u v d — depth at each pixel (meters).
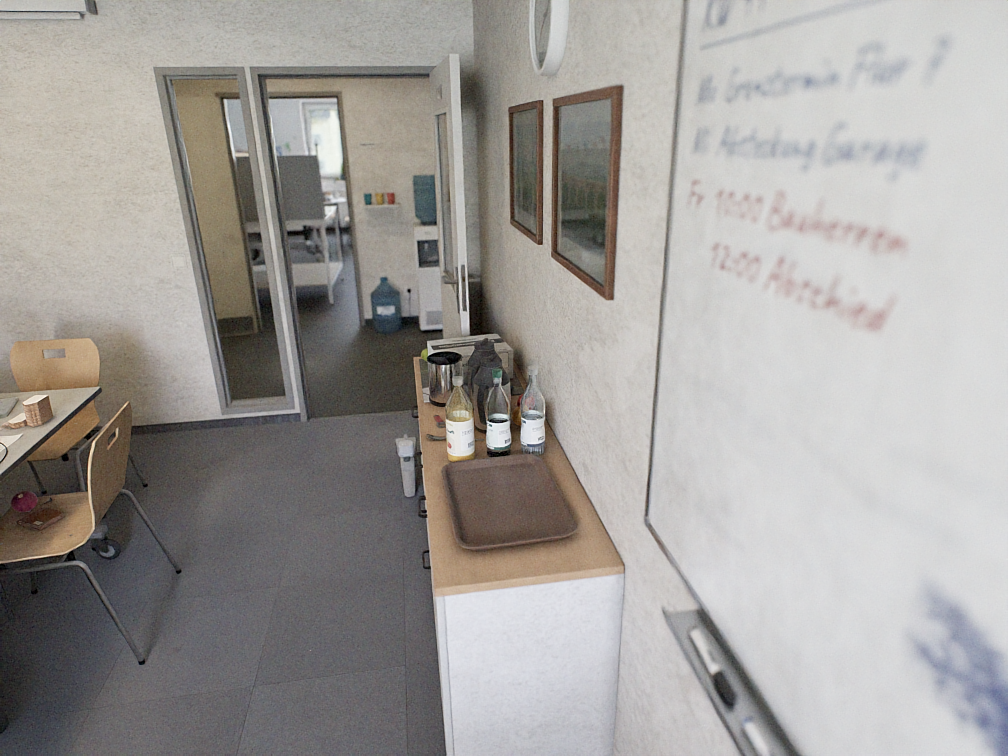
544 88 1.932
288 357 3.881
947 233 0.526
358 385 4.595
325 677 2.128
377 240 5.777
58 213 3.400
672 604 1.225
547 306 2.116
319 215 6.396
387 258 5.849
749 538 0.883
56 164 3.317
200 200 5.307
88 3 3.019
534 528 1.628
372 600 2.475
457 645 1.497
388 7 3.307
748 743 0.830
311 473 3.412
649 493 1.250
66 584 2.595
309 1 3.241
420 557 2.720
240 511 3.078
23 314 3.551
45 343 2.995
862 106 0.610
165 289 3.625
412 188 5.665
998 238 0.482
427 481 1.864
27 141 3.259
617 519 1.531
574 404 1.858
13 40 3.100
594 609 1.526
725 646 0.974
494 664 1.537
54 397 2.534
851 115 0.626
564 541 1.581
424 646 2.249
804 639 0.771
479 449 2.047
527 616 1.500
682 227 1.020
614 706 1.655
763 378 0.818
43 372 3.010
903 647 0.610
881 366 0.611
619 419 1.459
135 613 2.430
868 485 0.641
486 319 3.775
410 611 2.414
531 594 1.479
